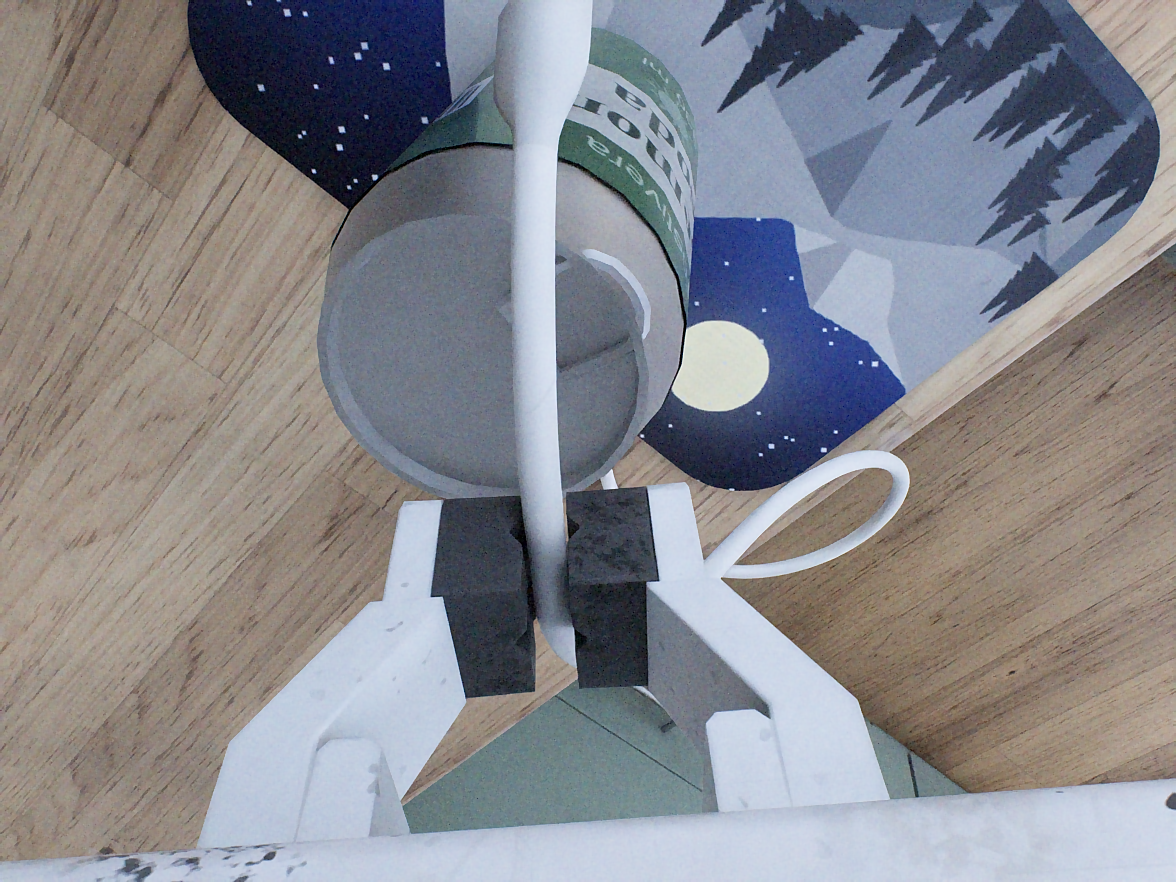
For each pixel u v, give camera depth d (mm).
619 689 1163
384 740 90
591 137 146
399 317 136
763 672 83
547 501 97
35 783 449
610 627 98
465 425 146
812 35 220
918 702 1644
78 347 299
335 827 73
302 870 63
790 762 75
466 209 125
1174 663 1522
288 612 358
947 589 1489
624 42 209
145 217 269
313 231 266
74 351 300
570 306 132
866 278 253
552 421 95
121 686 397
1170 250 653
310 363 291
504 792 942
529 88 89
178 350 295
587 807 1005
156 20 237
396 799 82
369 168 251
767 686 81
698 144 237
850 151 234
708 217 248
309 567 343
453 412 144
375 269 132
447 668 98
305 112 245
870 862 61
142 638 377
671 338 142
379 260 131
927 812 64
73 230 275
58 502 339
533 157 90
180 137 254
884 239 246
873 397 273
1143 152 226
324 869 63
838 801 72
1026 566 1445
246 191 261
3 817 471
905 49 219
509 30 92
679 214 160
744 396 278
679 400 281
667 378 146
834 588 1516
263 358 293
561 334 134
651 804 1074
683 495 104
